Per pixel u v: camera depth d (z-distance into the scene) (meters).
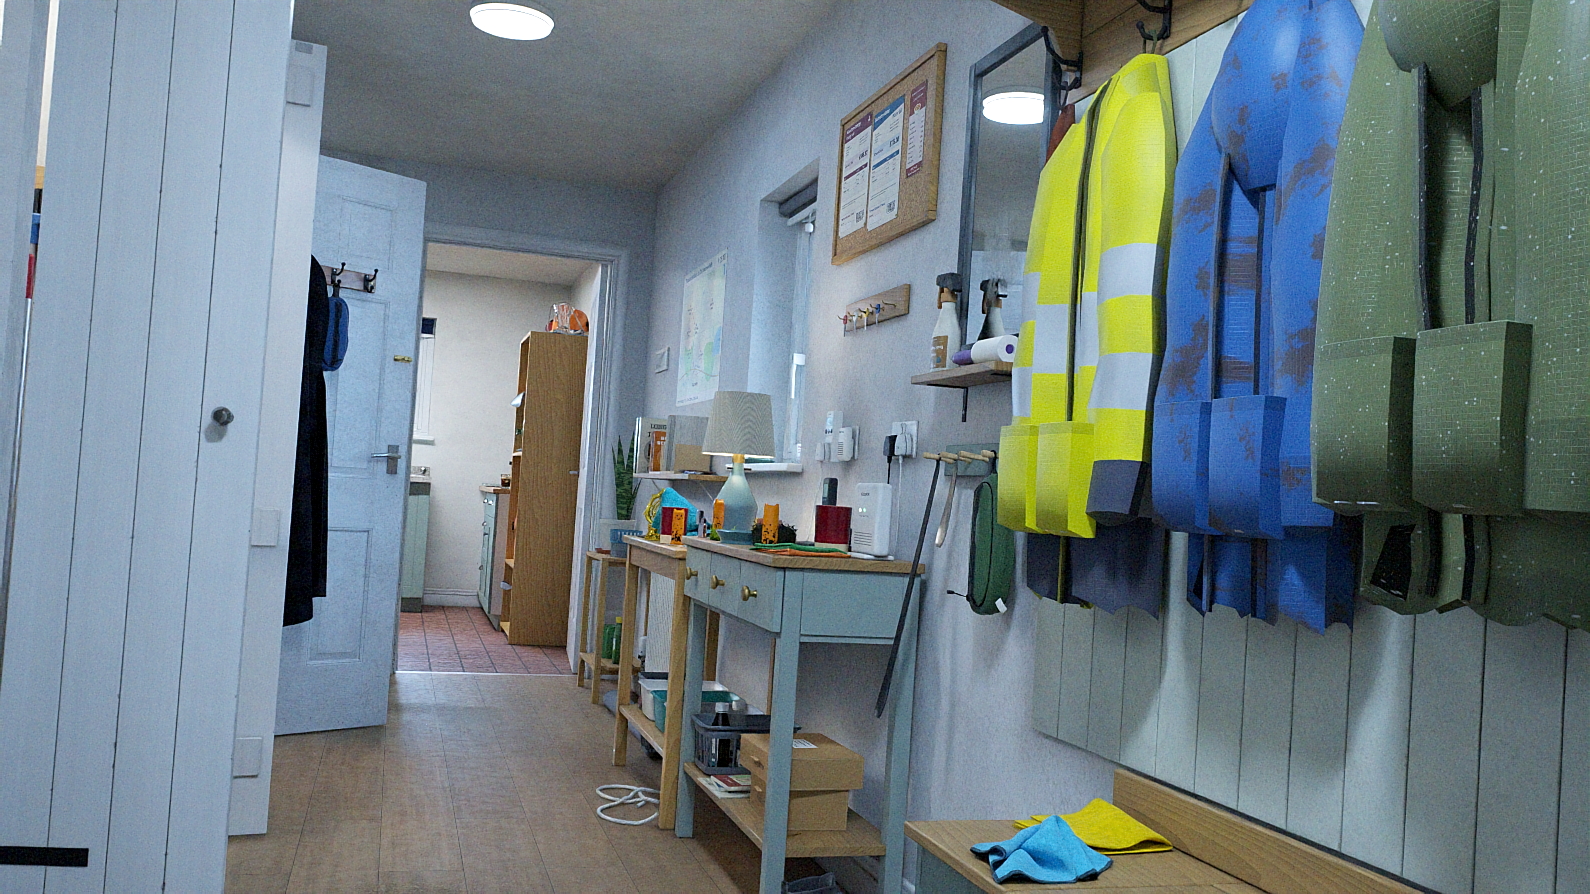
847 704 3.245
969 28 2.815
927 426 2.880
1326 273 1.354
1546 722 1.275
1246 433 1.498
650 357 6.212
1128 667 1.997
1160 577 1.879
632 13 3.955
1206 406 1.597
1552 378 1.071
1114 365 1.818
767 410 3.455
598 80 4.633
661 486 5.726
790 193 4.307
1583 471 1.047
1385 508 1.245
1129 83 1.946
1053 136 2.275
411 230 4.754
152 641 2.340
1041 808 2.265
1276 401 1.481
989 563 2.360
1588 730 1.230
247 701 3.202
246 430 2.368
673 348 5.691
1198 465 1.594
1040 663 2.266
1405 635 1.459
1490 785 1.334
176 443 2.353
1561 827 1.250
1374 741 1.493
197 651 2.349
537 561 7.355
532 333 7.360
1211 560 1.611
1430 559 1.247
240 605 2.360
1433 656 1.418
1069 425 1.844
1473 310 1.187
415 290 4.774
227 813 2.351
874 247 3.276
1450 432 1.135
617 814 3.683
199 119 2.370
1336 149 1.457
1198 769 1.809
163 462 2.349
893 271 3.154
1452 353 1.138
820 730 3.428
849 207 3.455
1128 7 2.143
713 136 5.220
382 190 4.661
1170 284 1.720
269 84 2.387
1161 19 2.039
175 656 2.344
